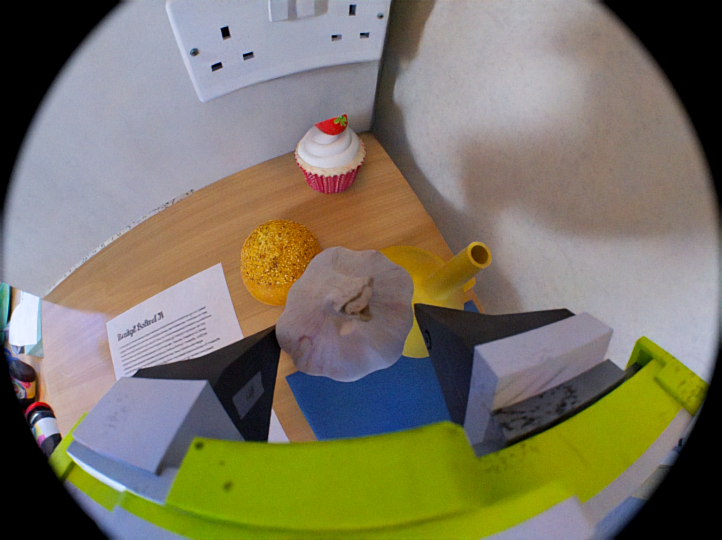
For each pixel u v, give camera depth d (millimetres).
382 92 281
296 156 214
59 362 151
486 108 161
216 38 90
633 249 95
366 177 258
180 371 58
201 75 108
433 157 259
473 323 68
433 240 241
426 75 198
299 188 247
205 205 233
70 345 162
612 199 99
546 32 77
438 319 79
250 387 70
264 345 89
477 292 288
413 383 173
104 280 194
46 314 163
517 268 210
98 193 153
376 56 152
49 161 83
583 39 59
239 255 219
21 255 103
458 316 78
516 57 109
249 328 200
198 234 222
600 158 96
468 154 208
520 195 174
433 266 171
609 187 98
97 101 86
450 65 165
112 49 62
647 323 92
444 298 144
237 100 172
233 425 55
